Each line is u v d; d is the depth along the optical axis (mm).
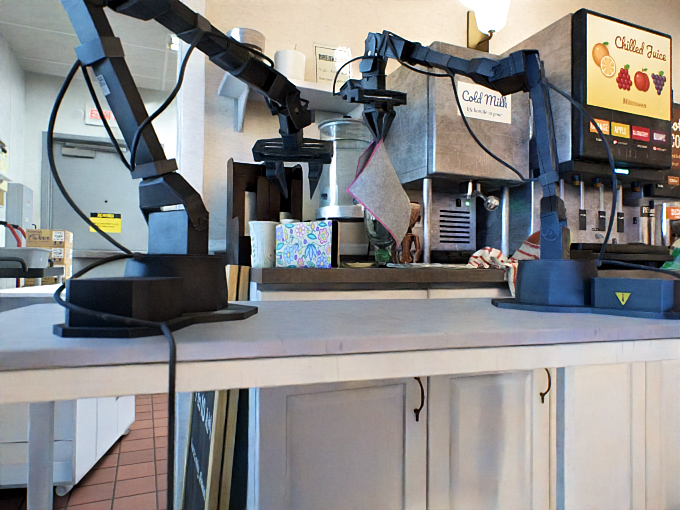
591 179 1524
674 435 1424
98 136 4303
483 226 1760
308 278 935
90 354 388
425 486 1072
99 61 546
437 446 1086
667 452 1410
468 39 1947
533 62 812
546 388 1221
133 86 559
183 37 654
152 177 597
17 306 1967
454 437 1109
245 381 426
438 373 482
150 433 2511
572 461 1063
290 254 1053
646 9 2411
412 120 1441
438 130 1336
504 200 1519
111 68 540
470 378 1133
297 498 953
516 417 1181
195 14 631
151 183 596
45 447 761
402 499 1055
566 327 539
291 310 710
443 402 1094
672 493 1417
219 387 419
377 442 1025
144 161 590
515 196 1609
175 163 596
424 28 1876
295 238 1041
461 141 1367
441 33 1908
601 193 1586
